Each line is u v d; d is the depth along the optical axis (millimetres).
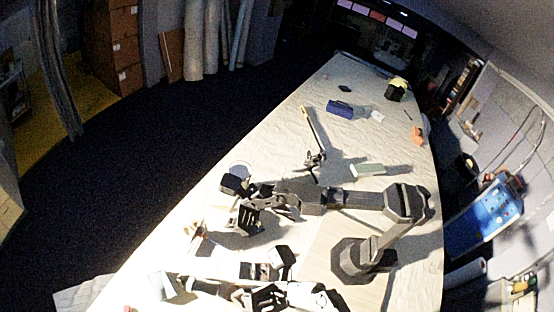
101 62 2086
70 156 1468
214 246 650
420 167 1255
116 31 1687
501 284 622
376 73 2535
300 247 719
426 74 4889
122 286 441
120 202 1383
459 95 2683
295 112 1349
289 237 741
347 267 633
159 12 2069
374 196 421
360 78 2215
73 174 1359
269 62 4037
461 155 2178
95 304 346
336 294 280
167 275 522
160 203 1503
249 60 3731
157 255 565
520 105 1348
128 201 1416
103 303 365
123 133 1901
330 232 773
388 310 558
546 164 721
